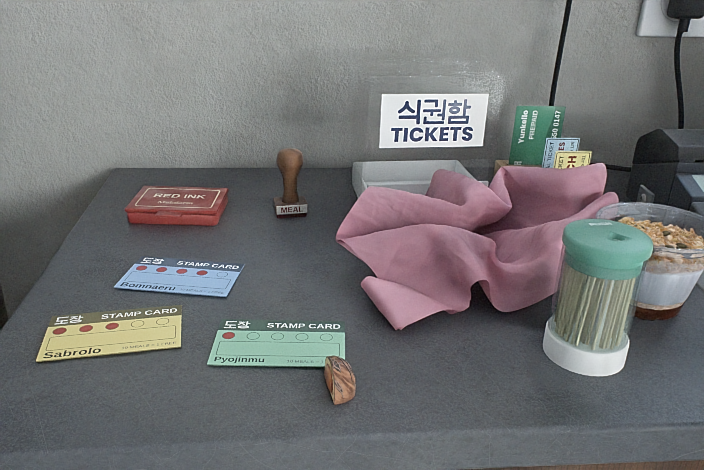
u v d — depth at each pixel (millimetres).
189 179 788
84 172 820
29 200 829
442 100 633
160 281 556
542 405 428
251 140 823
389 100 625
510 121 846
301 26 772
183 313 516
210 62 779
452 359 471
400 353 475
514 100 834
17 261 861
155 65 775
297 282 566
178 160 825
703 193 634
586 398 436
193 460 390
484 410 422
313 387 437
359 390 436
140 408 414
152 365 454
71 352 462
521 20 793
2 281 871
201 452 388
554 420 415
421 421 410
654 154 702
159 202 674
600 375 458
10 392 425
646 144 720
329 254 617
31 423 400
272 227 669
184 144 817
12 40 749
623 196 779
